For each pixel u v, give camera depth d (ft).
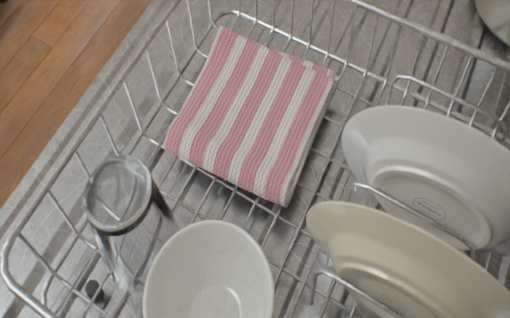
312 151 1.747
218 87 1.762
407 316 1.171
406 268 0.984
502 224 1.124
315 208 1.138
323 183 1.673
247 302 1.383
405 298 1.074
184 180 1.704
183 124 1.672
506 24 1.842
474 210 1.116
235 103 1.727
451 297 0.968
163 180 1.637
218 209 1.647
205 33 1.919
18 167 5.291
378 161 1.221
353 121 1.247
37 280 1.573
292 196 1.671
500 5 1.830
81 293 1.485
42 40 6.130
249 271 1.387
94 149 1.768
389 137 1.170
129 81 1.903
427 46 1.924
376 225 0.988
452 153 1.073
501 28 1.869
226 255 1.415
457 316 0.988
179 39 1.990
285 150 1.616
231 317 1.386
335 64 1.905
